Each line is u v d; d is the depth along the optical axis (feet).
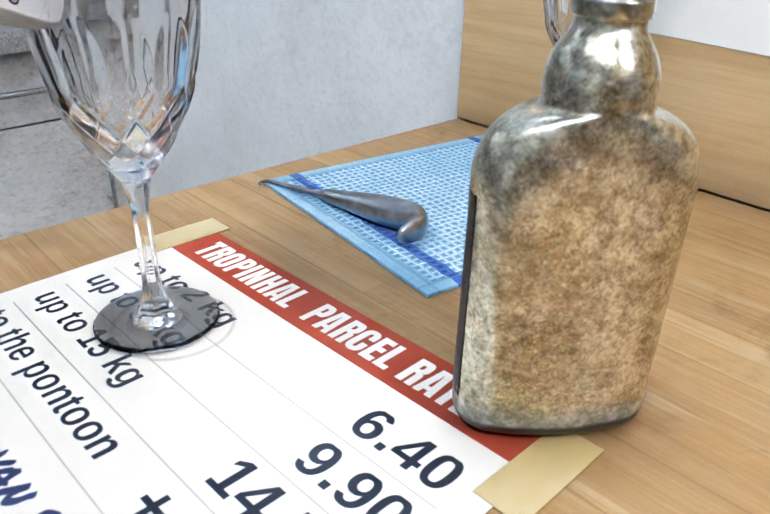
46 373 1.070
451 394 1.054
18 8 0.739
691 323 1.258
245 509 0.840
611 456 0.941
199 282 1.346
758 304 1.326
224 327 1.205
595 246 0.804
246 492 0.865
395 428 0.982
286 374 1.089
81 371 1.078
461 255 1.468
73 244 1.485
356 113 2.934
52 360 1.102
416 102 2.651
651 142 0.751
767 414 1.026
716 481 0.900
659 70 0.739
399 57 2.643
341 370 1.102
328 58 2.959
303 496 0.862
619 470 0.917
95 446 0.929
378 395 1.048
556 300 0.838
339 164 1.968
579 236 0.796
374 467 0.911
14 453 0.910
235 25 3.413
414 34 2.549
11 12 0.736
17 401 1.007
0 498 0.838
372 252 1.470
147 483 0.872
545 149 0.752
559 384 0.899
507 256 0.817
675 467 0.923
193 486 0.871
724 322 1.263
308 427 0.979
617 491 0.883
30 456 0.906
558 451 0.944
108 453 0.918
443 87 2.525
